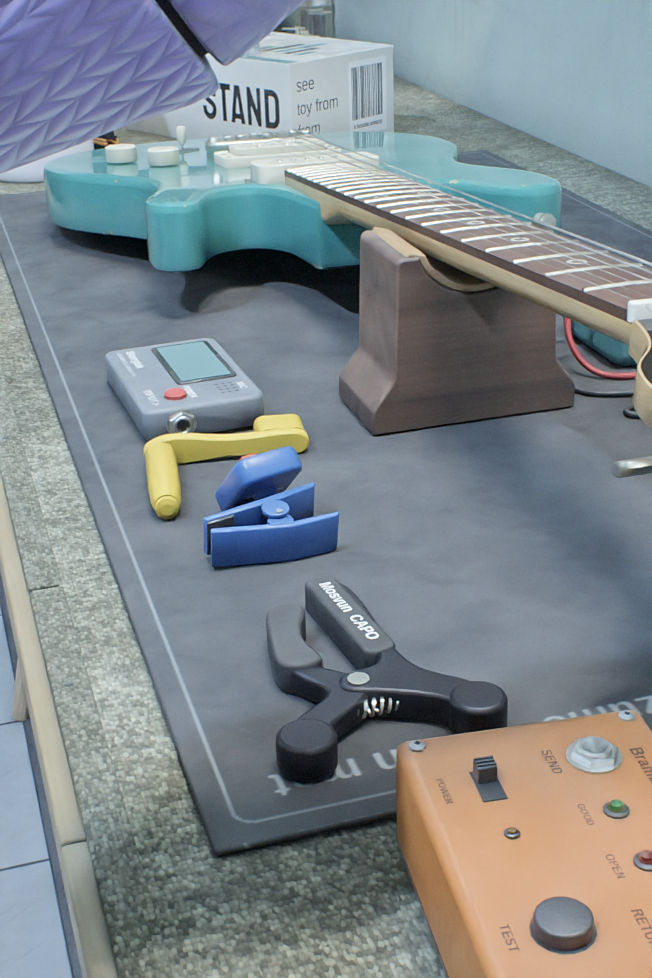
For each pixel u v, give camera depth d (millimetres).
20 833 1704
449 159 1022
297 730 471
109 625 570
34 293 973
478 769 396
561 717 498
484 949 342
